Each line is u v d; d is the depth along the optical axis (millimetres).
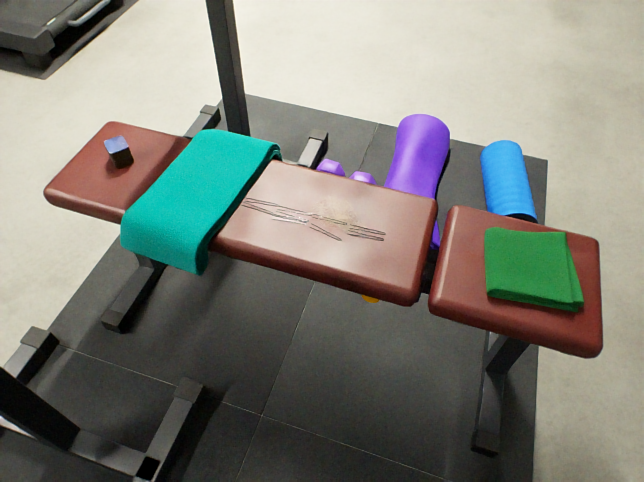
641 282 1450
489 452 1107
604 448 1154
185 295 1385
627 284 1444
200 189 1002
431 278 1014
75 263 1452
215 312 1353
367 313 1360
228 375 1241
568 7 2492
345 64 2134
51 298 1376
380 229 971
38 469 1097
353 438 1151
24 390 888
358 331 1325
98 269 1434
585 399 1226
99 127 1839
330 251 934
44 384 1218
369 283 897
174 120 1874
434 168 1655
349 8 2444
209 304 1368
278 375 1244
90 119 1867
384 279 897
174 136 1137
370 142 1817
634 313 1383
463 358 1282
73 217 1563
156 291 1391
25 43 1956
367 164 1735
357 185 1046
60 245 1492
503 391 1229
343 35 2284
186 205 973
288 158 1747
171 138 1128
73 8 2100
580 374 1267
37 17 2040
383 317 1353
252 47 2204
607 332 1344
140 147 1107
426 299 1392
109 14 2349
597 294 889
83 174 1050
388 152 1777
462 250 942
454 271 911
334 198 1021
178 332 1313
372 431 1162
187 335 1308
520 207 1437
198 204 975
